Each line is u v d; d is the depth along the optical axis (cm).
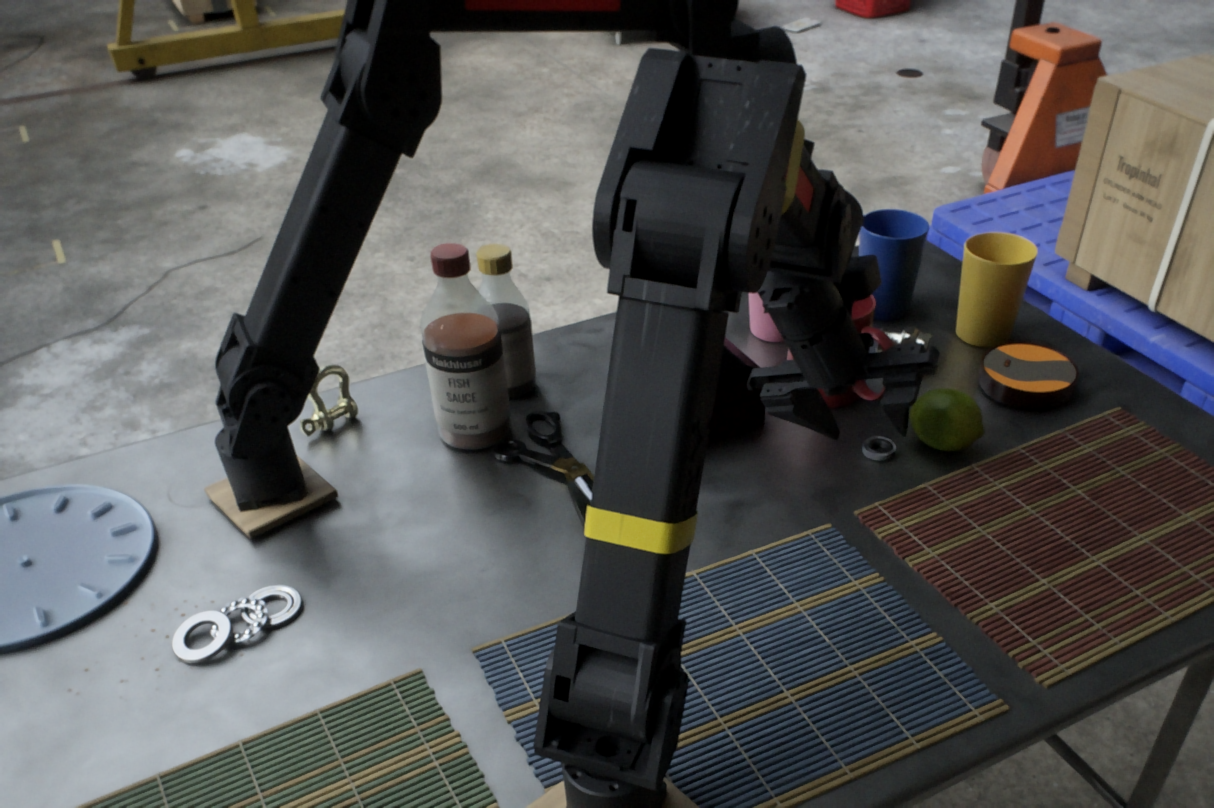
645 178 54.2
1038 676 80.0
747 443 101.9
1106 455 99.8
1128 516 93.2
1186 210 212.3
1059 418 104.7
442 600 86.4
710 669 80.3
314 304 84.1
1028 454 99.9
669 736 63.3
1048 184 286.5
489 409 98.6
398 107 76.4
